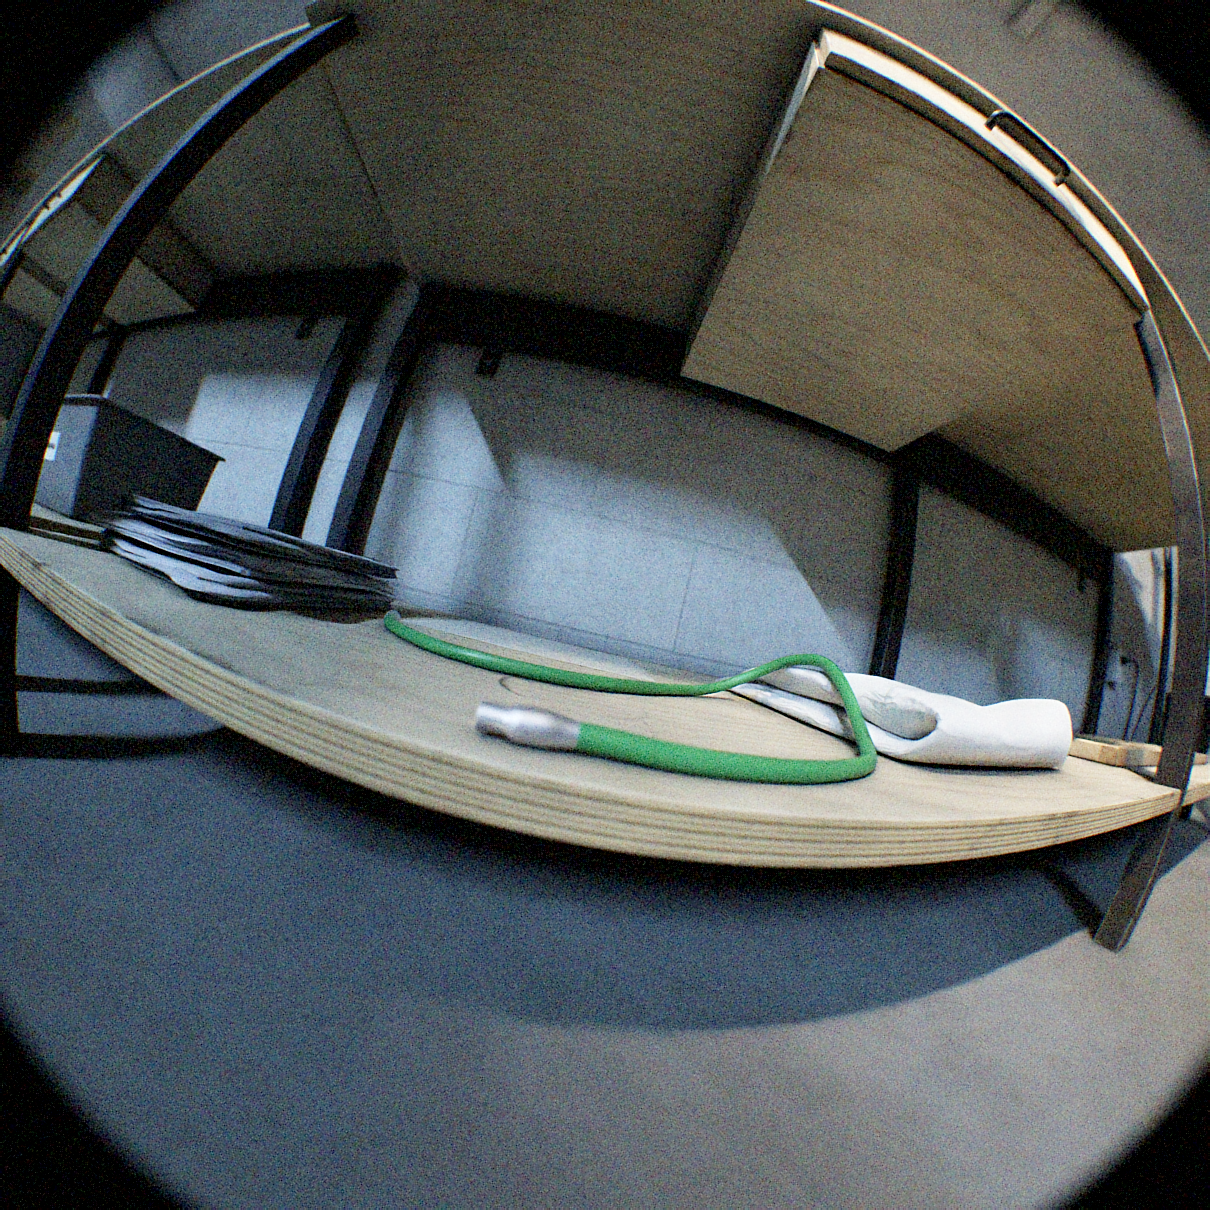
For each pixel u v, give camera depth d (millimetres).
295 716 113
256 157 348
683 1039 177
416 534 759
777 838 126
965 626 860
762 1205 57
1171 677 1019
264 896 187
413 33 188
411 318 723
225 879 180
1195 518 194
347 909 216
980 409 685
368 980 164
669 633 793
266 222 530
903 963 247
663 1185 74
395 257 705
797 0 129
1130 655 958
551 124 360
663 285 669
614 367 776
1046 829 139
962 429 777
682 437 812
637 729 212
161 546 215
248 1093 57
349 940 189
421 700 162
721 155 377
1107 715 930
